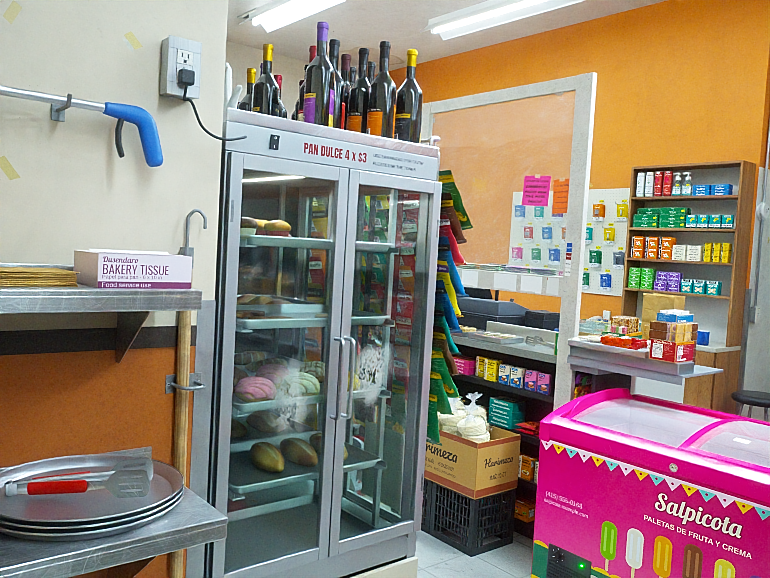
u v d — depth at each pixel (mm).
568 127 5874
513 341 3694
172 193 1437
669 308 3516
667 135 5185
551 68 6019
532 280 3399
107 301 1153
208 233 1495
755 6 4707
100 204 1346
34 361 1291
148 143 1343
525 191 3465
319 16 6022
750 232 4710
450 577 3019
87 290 1132
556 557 2709
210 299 1510
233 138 1475
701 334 4629
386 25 6161
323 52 1734
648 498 2433
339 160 1724
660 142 5228
